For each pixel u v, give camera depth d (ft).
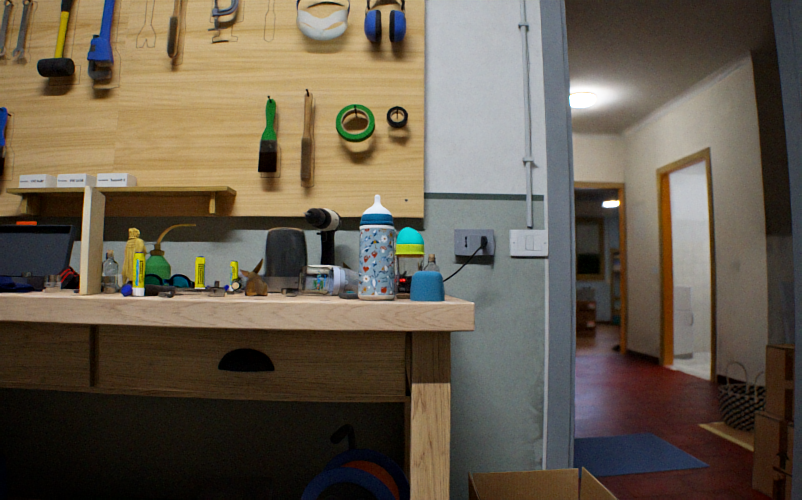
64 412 4.642
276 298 3.108
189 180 4.750
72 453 4.618
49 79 4.743
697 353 19.635
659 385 13.837
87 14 4.809
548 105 5.051
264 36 4.881
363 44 4.923
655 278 17.810
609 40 12.180
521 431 4.858
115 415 4.669
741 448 8.228
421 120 4.898
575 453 8.457
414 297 2.957
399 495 3.898
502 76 5.089
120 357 2.869
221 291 3.177
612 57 13.161
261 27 4.886
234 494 3.697
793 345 6.411
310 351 2.930
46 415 4.629
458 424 4.834
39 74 4.742
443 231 4.951
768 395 6.509
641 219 18.939
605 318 34.270
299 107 4.849
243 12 4.887
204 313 2.734
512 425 4.858
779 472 6.049
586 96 15.848
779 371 6.311
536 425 4.869
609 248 34.610
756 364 12.238
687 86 14.881
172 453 4.675
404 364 2.952
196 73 4.823
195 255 4.817
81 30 4.794
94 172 4.707
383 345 2.953
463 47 5.090
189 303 2.734
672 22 11.056
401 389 2.941
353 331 2.950
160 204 4.721
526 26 5.092
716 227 14.155
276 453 4.728
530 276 4.963
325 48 4.902
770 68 12.369
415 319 2.790
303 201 4.791
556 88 5.068
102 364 2.860
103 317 2.702
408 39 4.949
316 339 2.936
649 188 18.285
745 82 12.657
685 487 6.762
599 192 34.290
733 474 7.102
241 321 2.742
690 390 13.021
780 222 12.084
